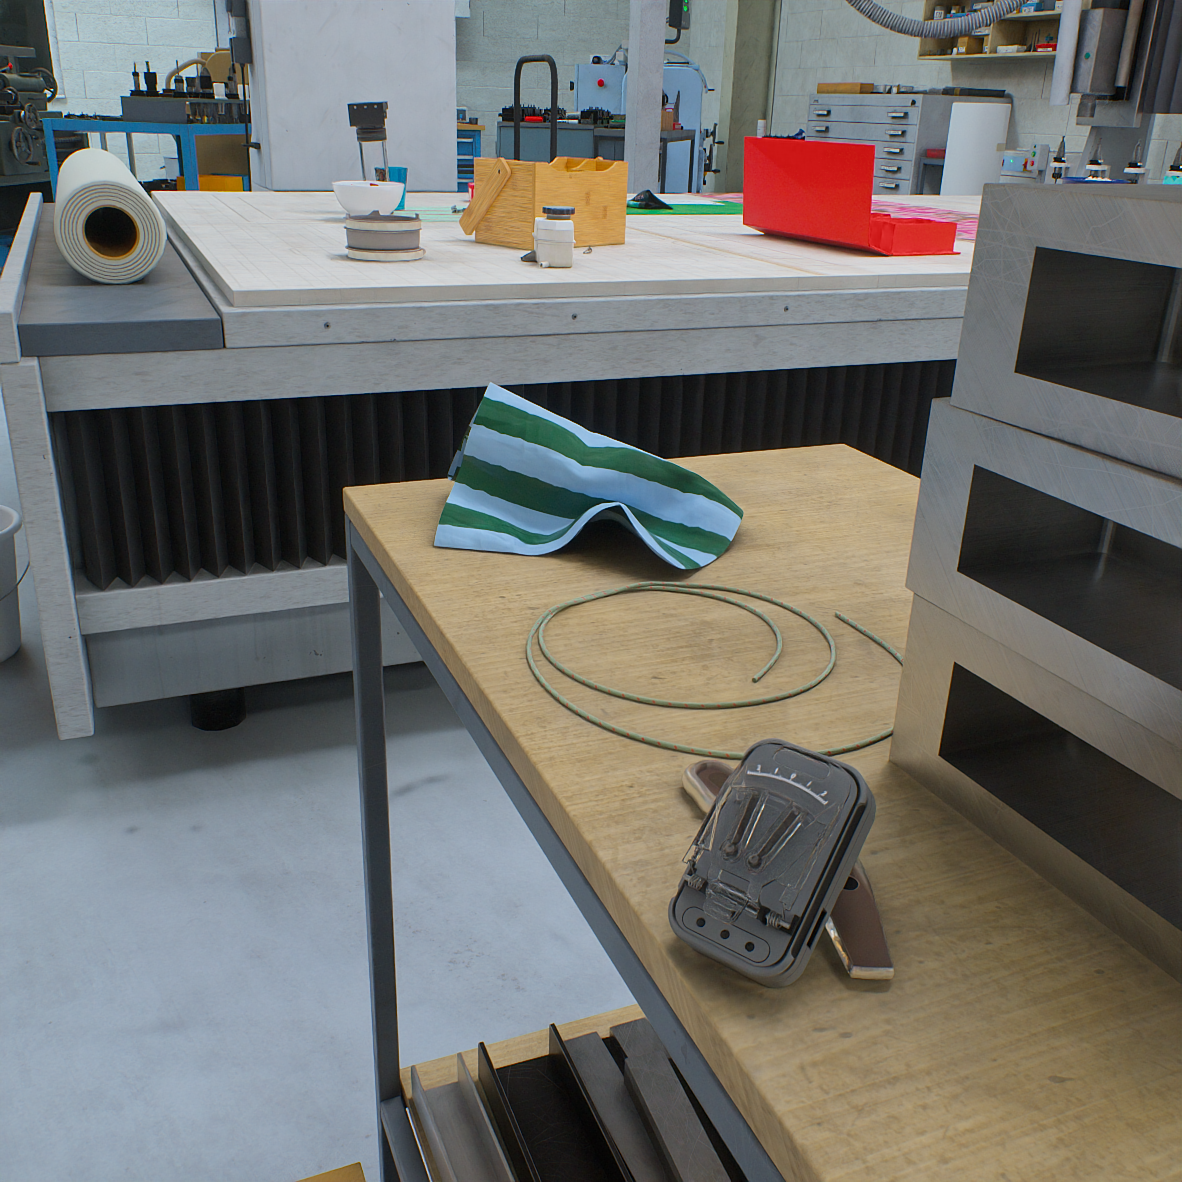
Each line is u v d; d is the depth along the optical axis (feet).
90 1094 4.374
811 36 29.586
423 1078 3.778
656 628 2.255
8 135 20.587
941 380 7.480
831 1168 1.111
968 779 1.656
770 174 8.474
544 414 2.758
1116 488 1.340
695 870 1.378
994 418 1.512
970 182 20.328
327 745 6.789
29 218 8.645
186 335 5.493
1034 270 1.424
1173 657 1.373
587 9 33.818
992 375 1.504
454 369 6.077
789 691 2.007
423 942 5.225
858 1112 1.175
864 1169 1.111
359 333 5.802
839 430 7.211
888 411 7.373
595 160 7.986
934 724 1.708
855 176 7.671
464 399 6.277
